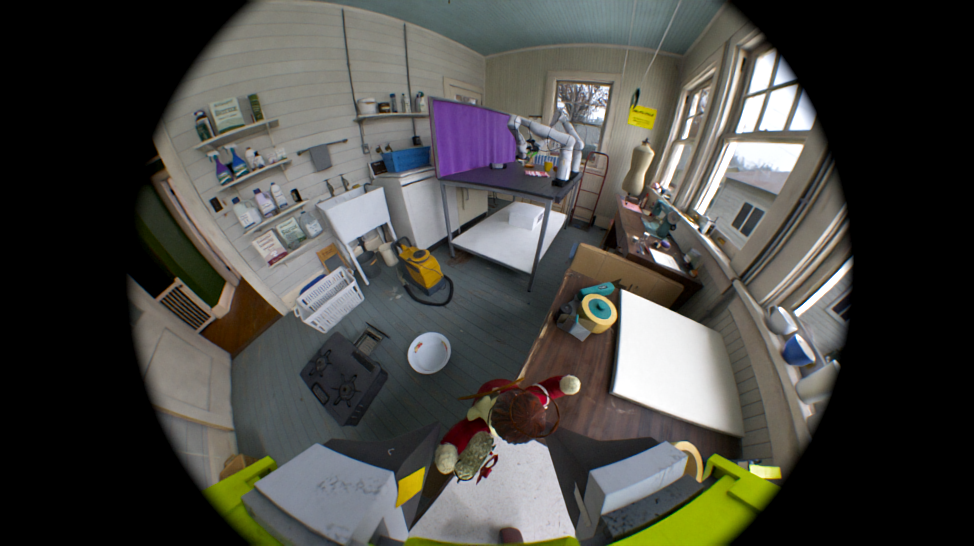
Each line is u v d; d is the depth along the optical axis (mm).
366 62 850
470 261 1838
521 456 226
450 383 937
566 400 305
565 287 563
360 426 670
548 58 1446
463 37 1211
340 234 1124
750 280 276
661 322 411
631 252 706
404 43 954
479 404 106
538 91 1848
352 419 632
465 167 1525
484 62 1824
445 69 1503
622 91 1294
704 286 551
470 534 118
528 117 2193
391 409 780
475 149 1517
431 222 1731
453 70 1591
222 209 488
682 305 643
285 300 1147
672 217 762
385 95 1204
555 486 178
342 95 894
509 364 1037
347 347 896
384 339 1131
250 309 1130
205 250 840
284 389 688
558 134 936
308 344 998
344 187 1336
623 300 489
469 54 1582
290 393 684
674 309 684
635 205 1422
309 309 1162
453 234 2150
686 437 178
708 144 558
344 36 548
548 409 294
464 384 936
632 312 451
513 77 1851
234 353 709
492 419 82
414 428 718
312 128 856
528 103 2042
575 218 2796
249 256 774
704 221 594
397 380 919
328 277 1292
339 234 1118
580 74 1408
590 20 679
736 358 260
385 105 1184
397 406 799
